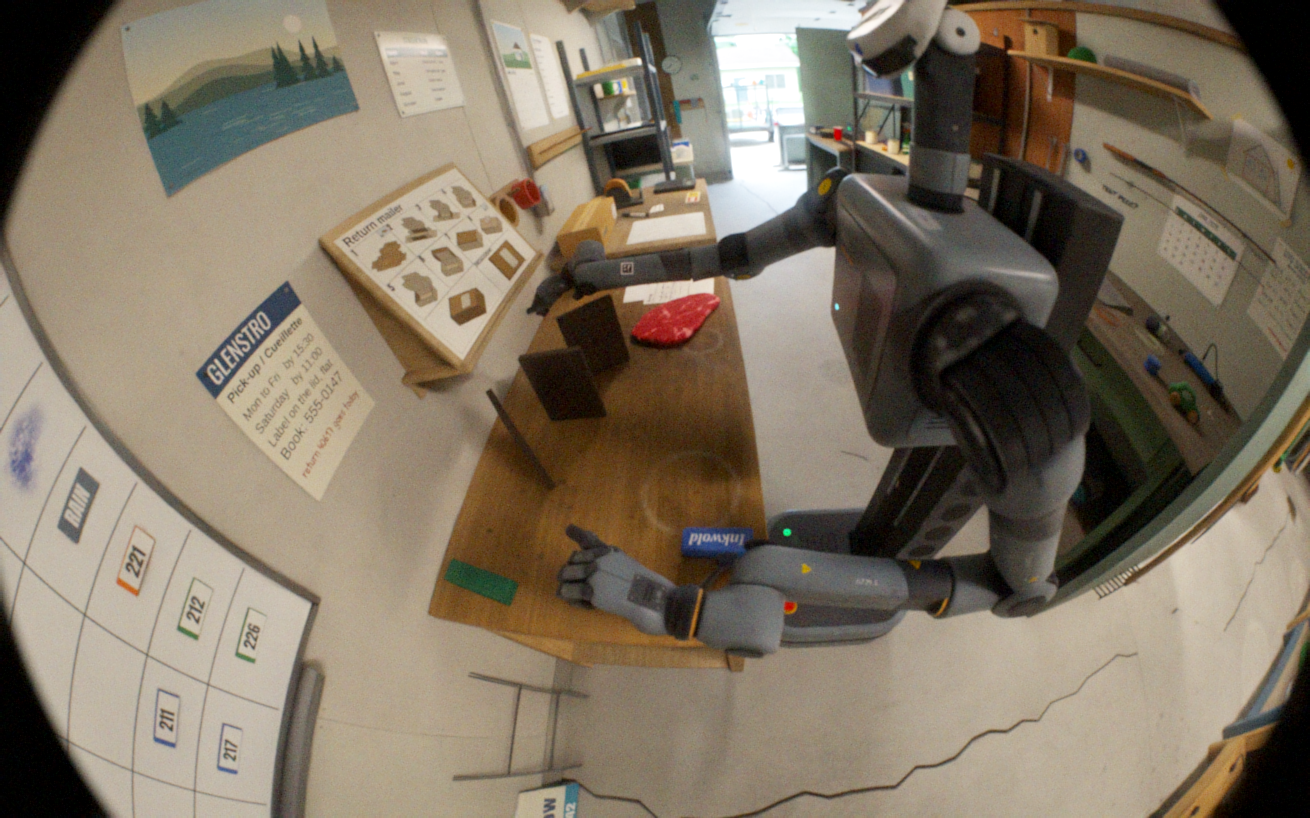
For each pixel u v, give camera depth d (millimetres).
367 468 514
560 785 837
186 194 162
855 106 2021
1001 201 294
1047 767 457
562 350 721
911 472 645
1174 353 448
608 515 675
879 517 821
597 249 825
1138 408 485
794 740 861
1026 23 512
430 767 439
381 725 386
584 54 1631
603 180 2081
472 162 807
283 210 327
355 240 446
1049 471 175
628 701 1040
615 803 789
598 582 371
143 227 113
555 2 1216
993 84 1015
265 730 188
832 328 2144
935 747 704
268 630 262
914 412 335
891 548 724
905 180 361
